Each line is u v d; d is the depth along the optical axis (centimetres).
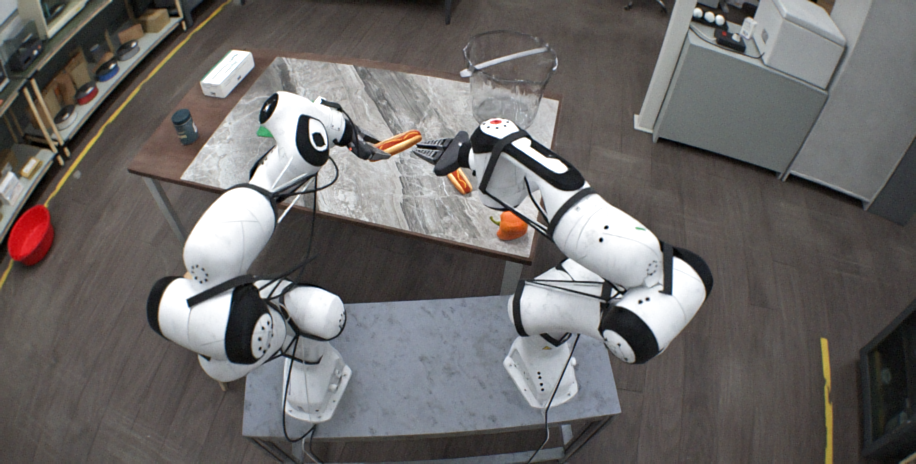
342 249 231.8
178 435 173.4
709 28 241.2
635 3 399.6
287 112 92.4
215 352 67.1
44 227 230.4
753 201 262.5
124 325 200.2
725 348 207.1
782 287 227.5
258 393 124.9
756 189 268.6
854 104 215.1
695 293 74.1
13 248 208.3
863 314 217.4
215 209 71.1
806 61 211.3
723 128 261.5
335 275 223.3
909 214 250.1
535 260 232.4
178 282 69.8
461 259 231.2
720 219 252.7
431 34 344.7
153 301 67.2
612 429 185.6
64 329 194.5
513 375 131.0
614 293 91.1
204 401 183.6
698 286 74.5
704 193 263.5
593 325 91.7
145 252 225.1
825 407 186.7
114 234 230.7
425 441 181.4
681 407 190.8
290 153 91.8
